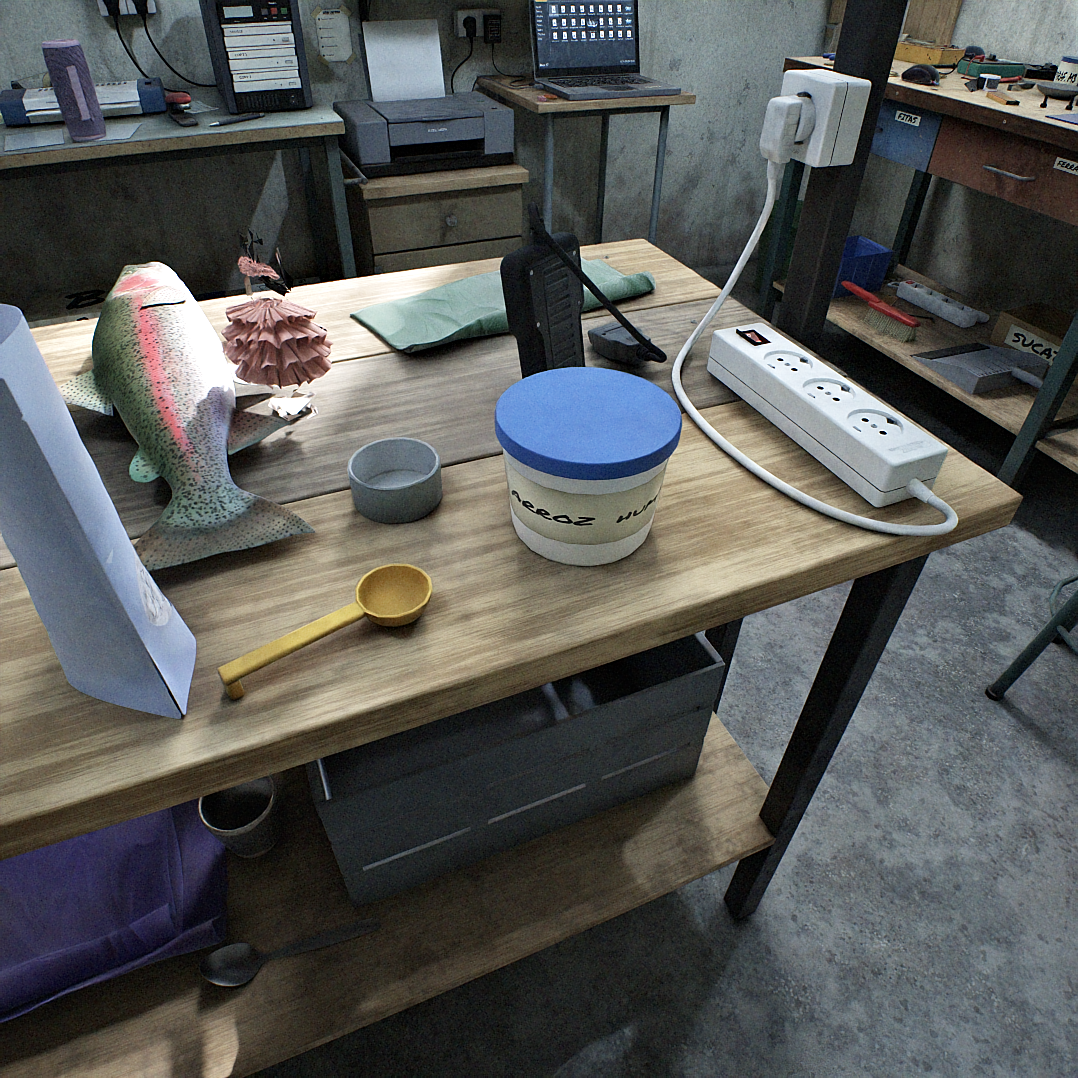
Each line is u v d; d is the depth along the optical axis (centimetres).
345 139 196.7
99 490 32.7
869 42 57.5
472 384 65.7
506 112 194.1
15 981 70.2
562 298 58.9
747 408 63.3
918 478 52.4
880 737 127.0
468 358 69.5
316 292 81.2
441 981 75.1
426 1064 89.4
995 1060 89.7
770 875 96.3
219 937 77.4
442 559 48.1
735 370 64.1
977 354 191.6
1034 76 180.4
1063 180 139.0
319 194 223.5
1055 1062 89.3
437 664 41.4
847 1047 91.1
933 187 233.2
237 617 43.9
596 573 47.3
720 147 266.9
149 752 36.7
